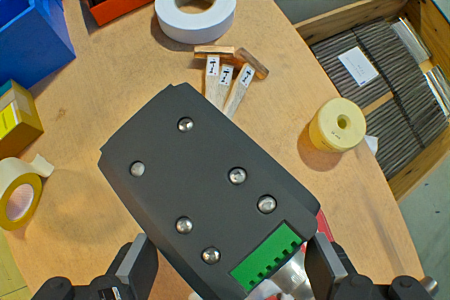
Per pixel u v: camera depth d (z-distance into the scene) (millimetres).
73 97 502
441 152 1012
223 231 113
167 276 453
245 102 519
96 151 485
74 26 533
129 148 134
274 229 112
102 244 455
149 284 113
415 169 1079
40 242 444
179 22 483
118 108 503
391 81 1268
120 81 513
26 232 444
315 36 1198
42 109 493
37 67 462
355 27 1314
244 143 127
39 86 502
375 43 1306
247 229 112
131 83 513
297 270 259
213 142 128
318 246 114
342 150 448
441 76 1329
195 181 122
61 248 446
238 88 478
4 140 402
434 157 1027
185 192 121
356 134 443
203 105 137
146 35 535
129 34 533
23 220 420
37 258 436
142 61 523
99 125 495
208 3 557
